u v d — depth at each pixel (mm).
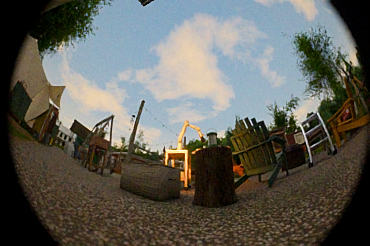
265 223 160
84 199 212
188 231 212
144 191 697
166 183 775
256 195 573
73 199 150
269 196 435
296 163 1539
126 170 888
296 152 1654
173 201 671
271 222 149
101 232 86
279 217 153
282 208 203
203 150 752
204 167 680
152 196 651
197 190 636
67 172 421
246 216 268
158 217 317
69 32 2167
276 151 3858
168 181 807
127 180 819
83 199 206
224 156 690
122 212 272
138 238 129
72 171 558
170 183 823
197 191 631
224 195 534
